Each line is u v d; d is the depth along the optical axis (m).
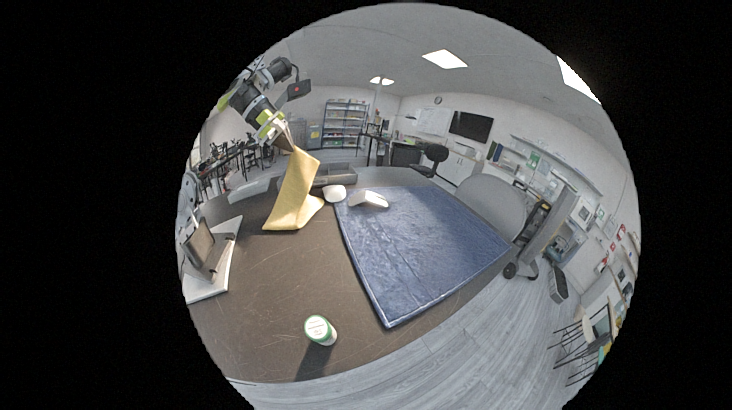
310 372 0.085
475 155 2.917
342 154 3.752
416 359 0.640
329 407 0.276
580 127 0.673
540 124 1.432
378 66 1.726
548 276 1.493
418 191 0.502
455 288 0.224
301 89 0.121
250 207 0.242
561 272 1.361
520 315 0.959
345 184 0.436
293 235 0.228
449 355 0.679
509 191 0.707
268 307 0.119
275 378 0.054
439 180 3.389
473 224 0.412
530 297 1.142
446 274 0.244
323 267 0.200
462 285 0.232
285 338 0.102
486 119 2.304
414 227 0.328
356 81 2.717
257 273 0.145
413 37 0.631
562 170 1.426
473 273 0.259
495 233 0.407
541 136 1.538
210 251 0.090
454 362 0.641
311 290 0.166
